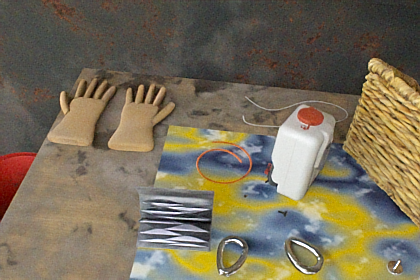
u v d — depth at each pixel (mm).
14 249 896
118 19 1422
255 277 874
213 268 884
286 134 920
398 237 955
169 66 1523
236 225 959
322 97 1289
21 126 1794
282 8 1338
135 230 940
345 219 983
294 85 1521
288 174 967
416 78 1452
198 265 887
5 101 1711
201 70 1520
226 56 1472
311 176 976
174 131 1159
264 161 1097
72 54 1531
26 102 1703
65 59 1549
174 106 1215
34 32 1488
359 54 1415
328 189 1042
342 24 1353
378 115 990
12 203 976
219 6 1356
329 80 1492
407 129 926
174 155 1098
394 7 1300
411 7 1295
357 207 1008
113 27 1443
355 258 914
